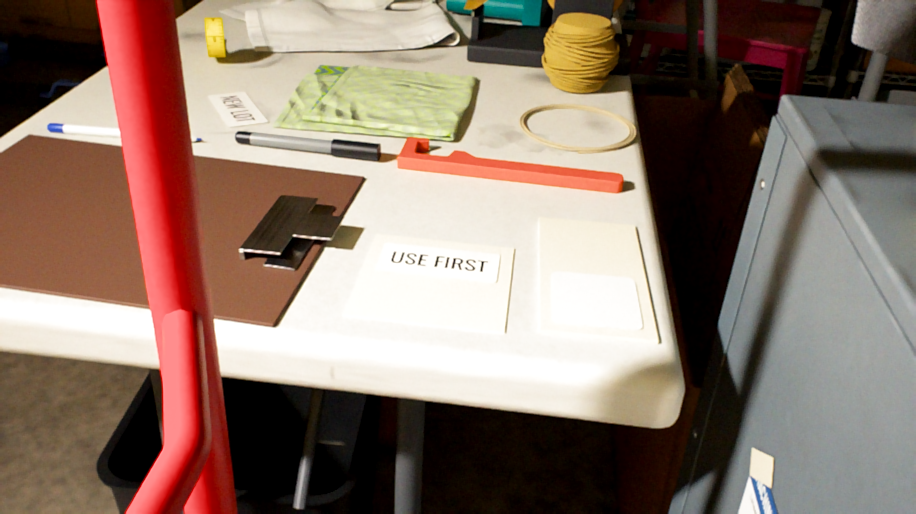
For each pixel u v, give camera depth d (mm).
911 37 398
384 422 1454
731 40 2235
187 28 1093
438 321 571
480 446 1508
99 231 643
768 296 557
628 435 1346
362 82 940
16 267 595
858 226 422
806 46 2178
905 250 398
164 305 347
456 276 619
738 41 2228
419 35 1093
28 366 1628
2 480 1384
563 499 1412
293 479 1376
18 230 638
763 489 524
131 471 986
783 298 526
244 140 791
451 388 550
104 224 652
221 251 628
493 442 1518
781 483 494
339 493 902
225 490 410
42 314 563
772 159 574
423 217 696
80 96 877
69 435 1478
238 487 1375
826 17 2879
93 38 3239
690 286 1547
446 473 1448
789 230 528
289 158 778
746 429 575
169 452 281
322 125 840
